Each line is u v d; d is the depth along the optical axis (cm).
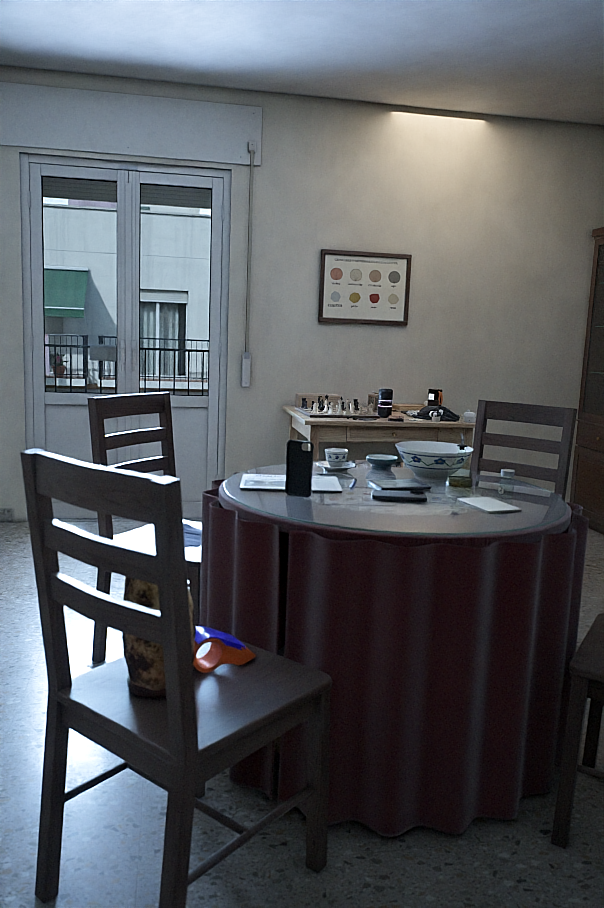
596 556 422.6
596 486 474.1
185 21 339.5
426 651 169.9
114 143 421.7
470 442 407.7
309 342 461.2
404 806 173.1
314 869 164.2
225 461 463.8
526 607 172.2
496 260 474.3
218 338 453.8
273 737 147.0
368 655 171.0
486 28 334.0
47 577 142.8
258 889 158.4
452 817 173.7
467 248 469.6
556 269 482.5
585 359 488.0
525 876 165.4
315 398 444.4
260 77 409.2
